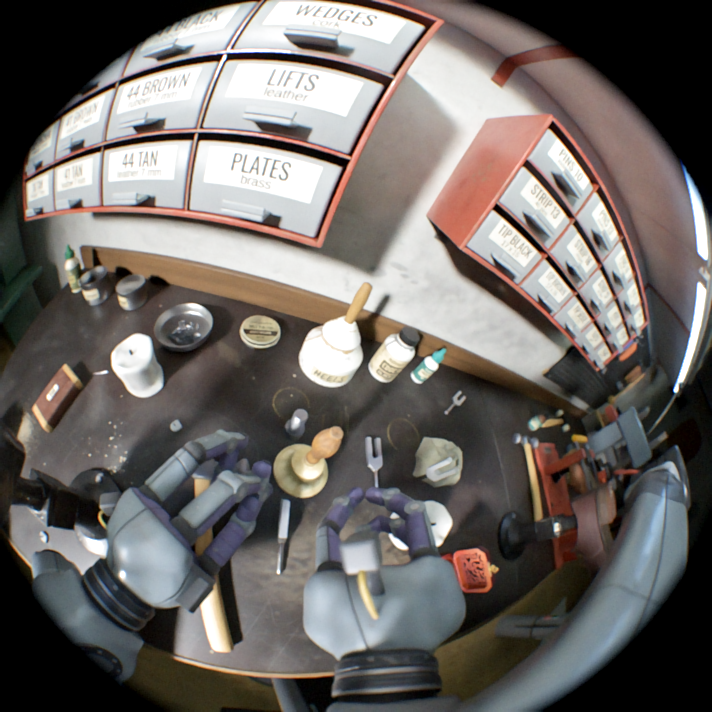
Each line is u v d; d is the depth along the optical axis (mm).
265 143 229
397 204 331
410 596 91
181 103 71
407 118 206
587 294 251
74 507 90
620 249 166
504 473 476
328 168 155
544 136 100
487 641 659
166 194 148
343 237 384
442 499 375
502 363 651
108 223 267
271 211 185
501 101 139
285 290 454
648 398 964
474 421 542
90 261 307
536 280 255
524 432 618
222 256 400
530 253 224
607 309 262
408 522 170
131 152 90
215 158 132
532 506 443
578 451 440
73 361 221
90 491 139
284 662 126
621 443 1314
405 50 53
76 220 213
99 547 111
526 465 529
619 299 237
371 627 73
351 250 405
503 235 214
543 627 444
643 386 788
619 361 575
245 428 324
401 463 393
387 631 69
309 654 146
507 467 492
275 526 258
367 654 58
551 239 201
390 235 378
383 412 447
